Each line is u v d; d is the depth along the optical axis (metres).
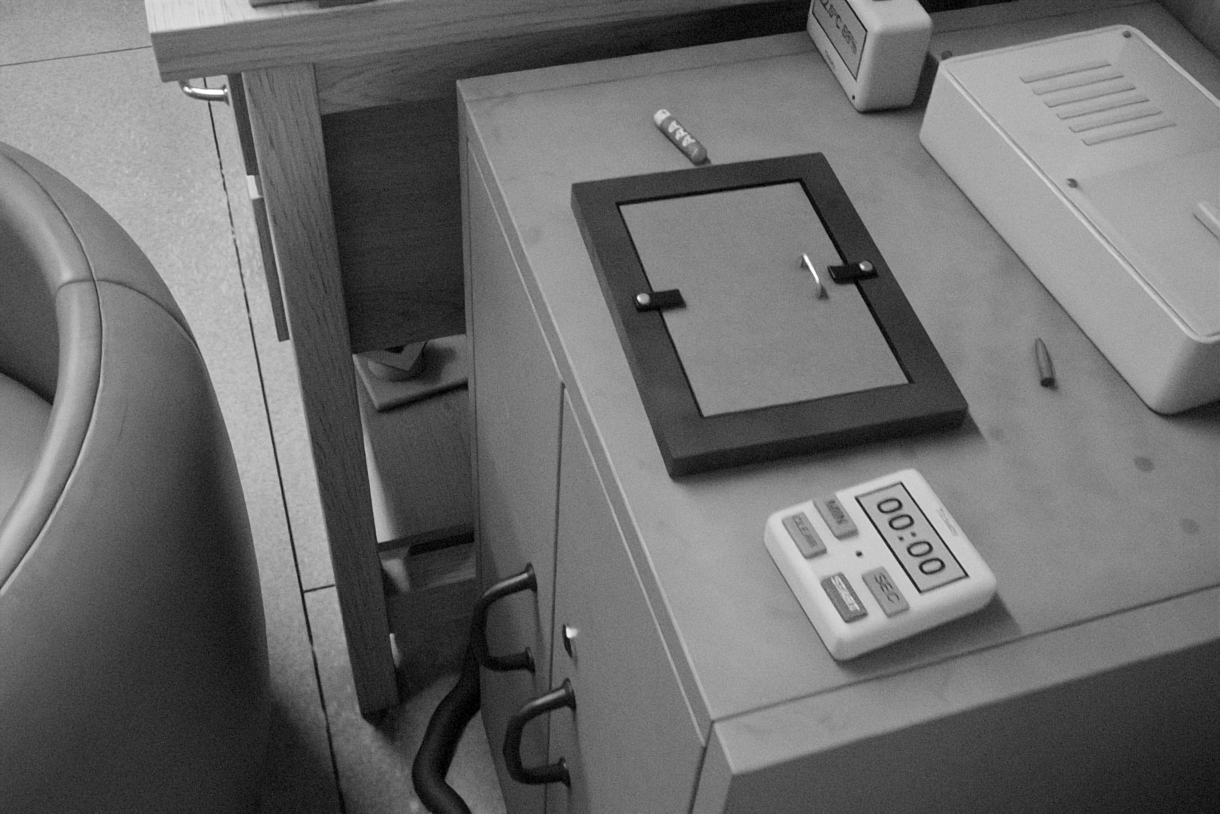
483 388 0.948
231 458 1.058
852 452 0.626
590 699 0.778
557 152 0.768
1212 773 0.715
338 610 1.554
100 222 1.018
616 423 0.631
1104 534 0.601
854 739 0.527
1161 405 0.644
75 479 0.834
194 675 0.930
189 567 0.907
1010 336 0.684
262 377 1.795
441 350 1.526
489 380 0.914
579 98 0.805
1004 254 0.726
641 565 0.593
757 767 0.517
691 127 0.790
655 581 0.574
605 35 0.911
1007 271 0.717
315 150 0.892
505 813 1.397
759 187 0.732
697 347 0.644
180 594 0.894
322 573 1.588
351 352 1.046
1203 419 0.651
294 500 1.658
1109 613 0.573
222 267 1.934
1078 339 0.684
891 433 0.624
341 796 1.426
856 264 0.683
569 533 0.742
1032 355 0.675
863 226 0.709
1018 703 0.550
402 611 1.361
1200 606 0.577
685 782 0.592
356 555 1.244
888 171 0.771
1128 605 0.575
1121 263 0.643
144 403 0.902
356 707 1.469
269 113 0.860
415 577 1.352
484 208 0.803
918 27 0.767
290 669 1.500
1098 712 0.588
